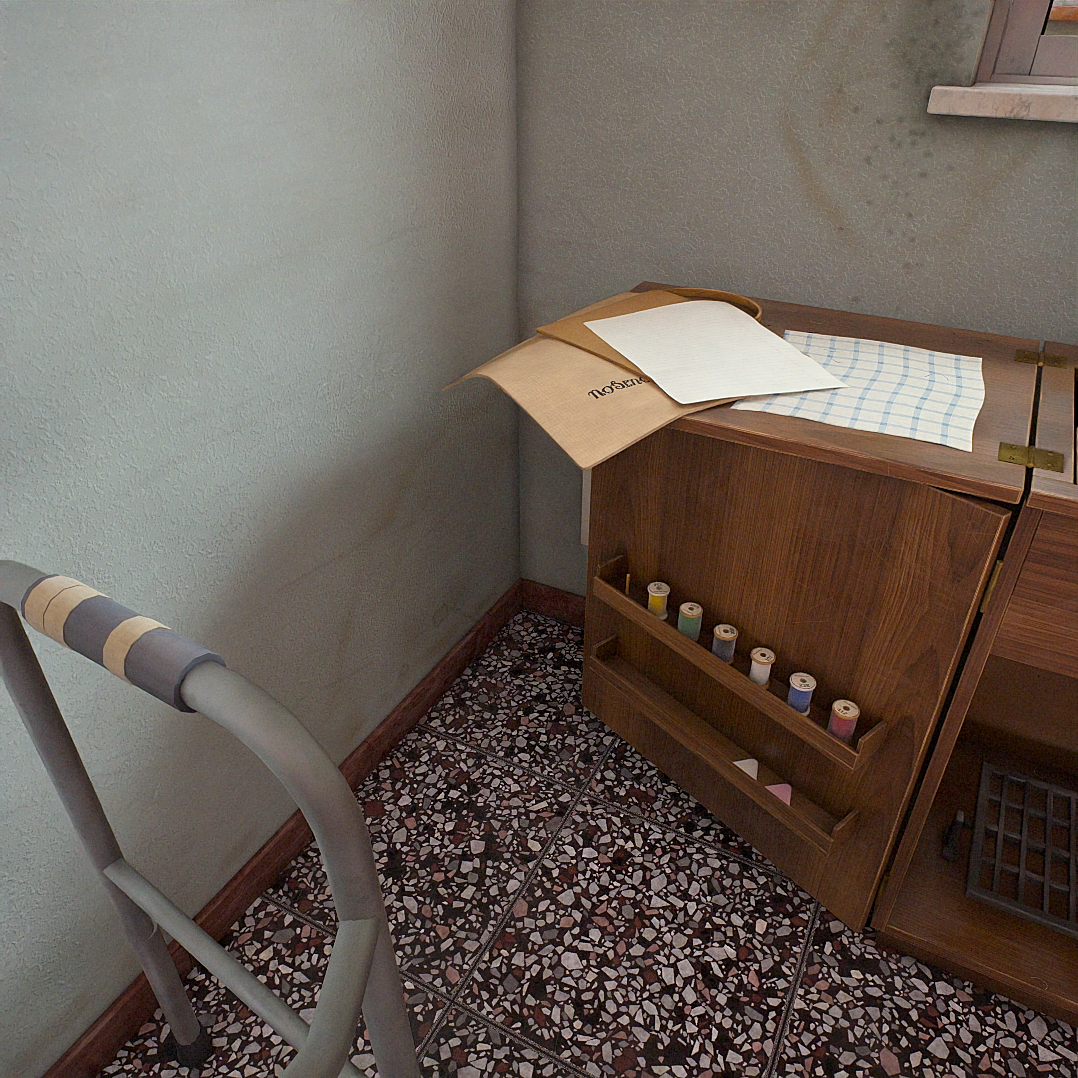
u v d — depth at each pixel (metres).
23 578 0.491
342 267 1.091
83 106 0.744
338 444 1.177
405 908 1.256
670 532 1.155
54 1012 0.986
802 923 1.242
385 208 1.136
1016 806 1.239
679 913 1.253
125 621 0.450
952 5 1.038
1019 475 0.801
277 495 1.094
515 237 1.456
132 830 1.021
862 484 0.891
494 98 1.293
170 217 0.849
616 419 0.913
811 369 1.006
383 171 1.113
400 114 1.114
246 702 0.412
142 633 0.443
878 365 1.033
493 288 1.435
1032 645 0.871
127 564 0.913
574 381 0.969
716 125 1.228
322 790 0.408
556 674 1.688
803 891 1.286
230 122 0.883
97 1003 1.044
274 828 1.279
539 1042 1.098
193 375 0.926
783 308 1.218
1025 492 0.814
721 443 1.027
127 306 0.833
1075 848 1.178
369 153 1.081
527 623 1.823
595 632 1.383
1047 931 1.150
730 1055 1.087
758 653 1.063
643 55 1.229
